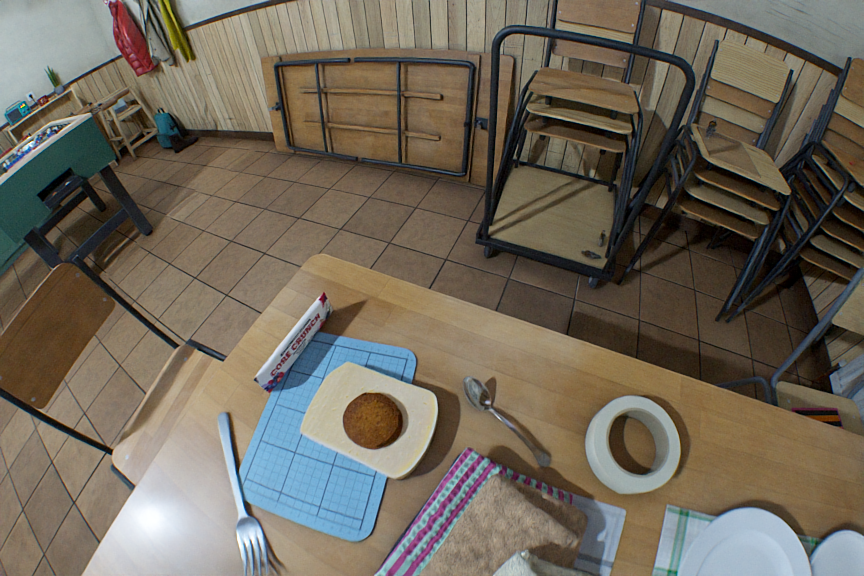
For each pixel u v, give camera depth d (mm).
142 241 1841
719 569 211
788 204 778
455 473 299
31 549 646
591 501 293
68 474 888
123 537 263
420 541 261
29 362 430
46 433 990
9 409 1045
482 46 1395
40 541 679
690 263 1444
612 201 1515
